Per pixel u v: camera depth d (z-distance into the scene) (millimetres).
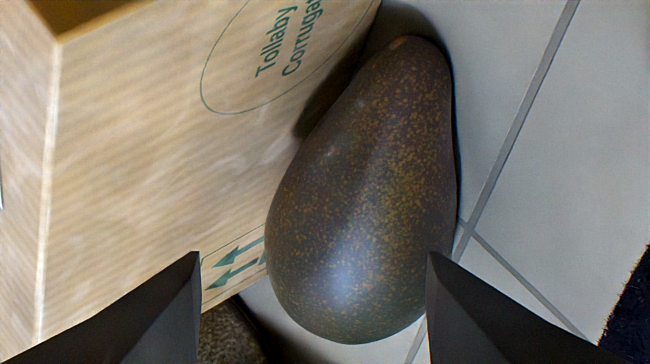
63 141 374
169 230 476
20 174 405
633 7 343
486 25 395
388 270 422
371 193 415
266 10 386
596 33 358
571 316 426
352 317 434
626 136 367
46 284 447
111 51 351
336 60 446
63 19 336
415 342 519
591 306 415
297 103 455
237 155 459
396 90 408
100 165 400
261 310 629
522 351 163
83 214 421
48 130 367
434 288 200
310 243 427
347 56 449
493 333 170
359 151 415
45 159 380
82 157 389
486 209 438
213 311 632
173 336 194
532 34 380
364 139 414
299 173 432
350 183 417
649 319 220
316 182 425
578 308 421
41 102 359
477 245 452
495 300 184
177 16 357
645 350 217
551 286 428
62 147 377
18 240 440
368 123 413
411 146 411
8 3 346
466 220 451
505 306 181
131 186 426
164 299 191
